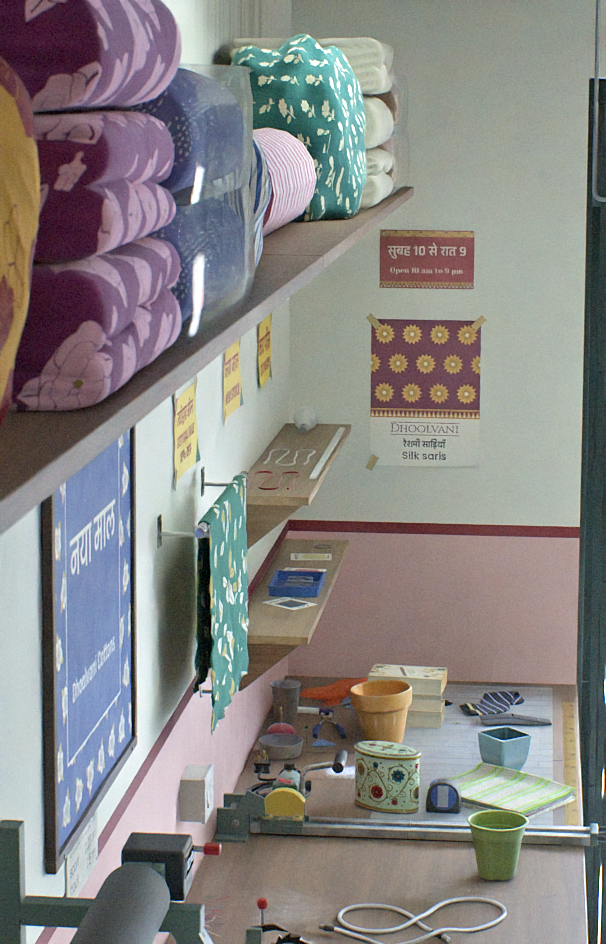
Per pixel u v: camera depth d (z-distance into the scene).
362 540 5.742
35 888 2.902
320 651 5.786
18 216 1.400
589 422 5.772
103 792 3.269
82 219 1.620
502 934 3.964
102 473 3.256
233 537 4.089
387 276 5.651
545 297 5.626
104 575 3.284
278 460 5.044
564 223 5.600
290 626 4.744
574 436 5.662
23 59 1.618
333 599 5.767
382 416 5.696
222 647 3.948
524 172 5.594
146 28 1.802
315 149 3.815
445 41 5.573
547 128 5.576
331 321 5.682
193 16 4.065
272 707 5.403
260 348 5.102
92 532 3.191
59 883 3.049
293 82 3.804
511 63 5.565
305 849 4.400
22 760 2.818
